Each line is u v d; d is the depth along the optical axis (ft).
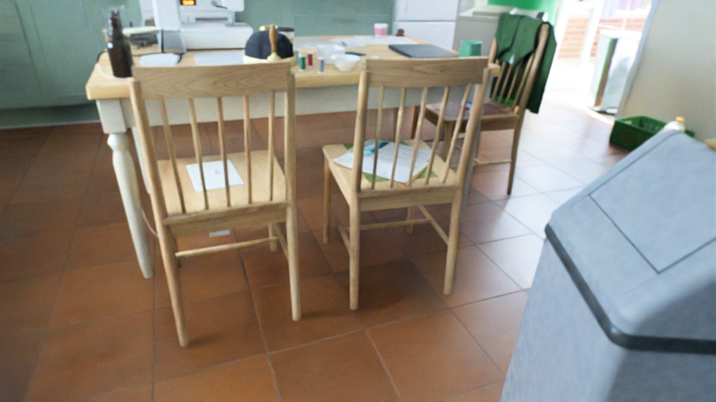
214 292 5.571
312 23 11.399
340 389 4.388
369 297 5.595
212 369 4.543
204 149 9.586
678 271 2.191
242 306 5.369
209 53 6.136
